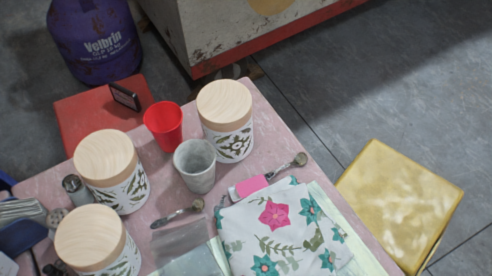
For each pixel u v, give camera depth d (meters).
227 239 0.841
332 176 1.757
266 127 1.004
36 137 1.879
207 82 1.881
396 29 2.179
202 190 0.904
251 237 0.845
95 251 0.712
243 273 0.806
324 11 1.831
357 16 2.232
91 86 1.986
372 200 1.203
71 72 1.914
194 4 1.463
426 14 2.231
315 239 0.844
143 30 2.182
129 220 0.891
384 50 2.107
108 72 1.859
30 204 0.836
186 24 1.505
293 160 0.957
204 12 1.509
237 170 0.947
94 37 1.711
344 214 0.890
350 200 1.204
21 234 0.825
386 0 2.290
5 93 2.009
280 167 0.934
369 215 1.180
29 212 0.824
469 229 1.632
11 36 2.199
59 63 2.099
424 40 2.137
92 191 0.844
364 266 0.833
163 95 1.987
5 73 2.072
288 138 0.987
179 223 0.885
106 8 1.714
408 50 2.104
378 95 1.966
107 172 0.788
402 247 1.133
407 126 1.876
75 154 0.809
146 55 2.116
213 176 0.891
